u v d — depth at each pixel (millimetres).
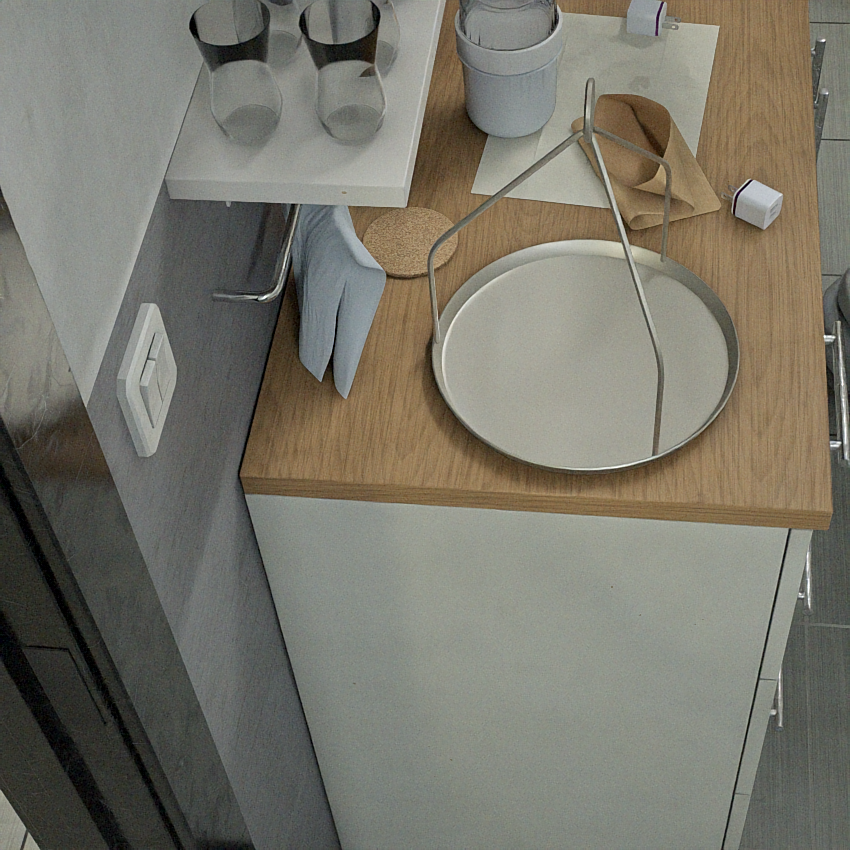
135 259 1008
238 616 1339
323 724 1647
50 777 1070
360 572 1393
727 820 1732
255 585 1395
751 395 1311
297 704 1614
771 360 1334
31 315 800
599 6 1664
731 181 1478
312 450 1306
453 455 1293
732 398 1311
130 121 982
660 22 1604
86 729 1028
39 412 819
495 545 1331
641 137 1502
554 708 1552
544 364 1345
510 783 1704
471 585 1387
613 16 1651
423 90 1100
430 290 1301
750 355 1339
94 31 909
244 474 1295
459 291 1389
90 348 933
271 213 1375
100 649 948
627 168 1477
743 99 1552
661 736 1571
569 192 1483
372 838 1876
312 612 1461
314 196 1053
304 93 1104
